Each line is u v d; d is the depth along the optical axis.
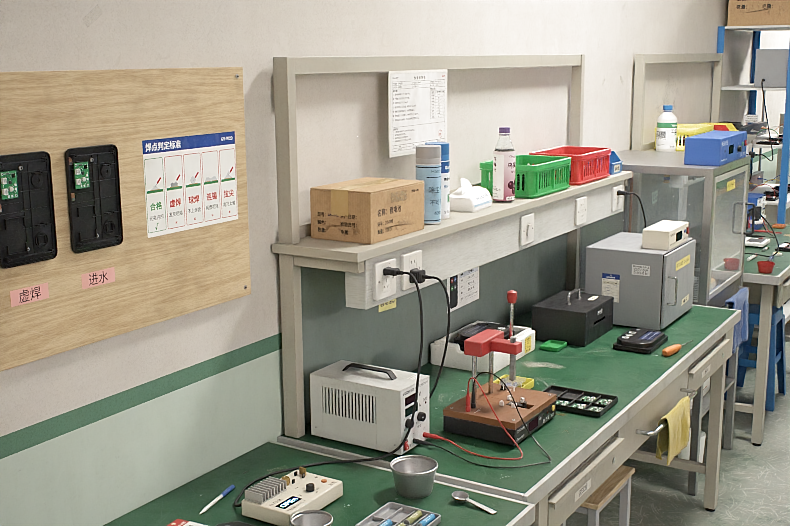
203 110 2.079
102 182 1.866
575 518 3.656
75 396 1.888
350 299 2.300
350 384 2.324
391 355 2.817
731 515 3.667
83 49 1.822
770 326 4.221
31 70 1.732
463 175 3.105
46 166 1.755
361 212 2.302
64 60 1.789
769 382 4.718
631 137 4.381
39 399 1.817
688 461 3.726
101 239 1.877
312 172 2.445
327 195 2.344
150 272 1.998
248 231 2.239
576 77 3.699
